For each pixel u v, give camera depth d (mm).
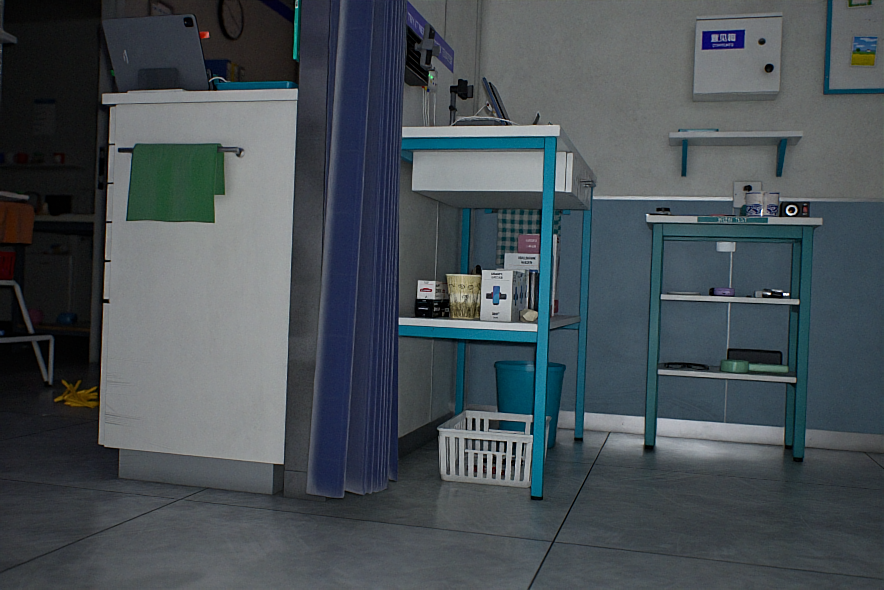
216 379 1982
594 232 3034
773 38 2760
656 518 1868
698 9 2946
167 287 2017
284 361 1938
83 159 7266
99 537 1582
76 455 2289
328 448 1713
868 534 1803
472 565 1503
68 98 7306
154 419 2024
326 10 1904
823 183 2841
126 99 2040
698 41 2821
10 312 6745
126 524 1671
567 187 2180
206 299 1990
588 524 1798
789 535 1773
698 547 1663
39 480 1999
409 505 1899
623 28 3011
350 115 1719
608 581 1446
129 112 2045
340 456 1705
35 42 7395
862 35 2802
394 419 1875
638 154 2996
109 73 4684
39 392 3464
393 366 1877
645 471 2362
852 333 2815
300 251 1918
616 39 3017
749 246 2899
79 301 6671
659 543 1680
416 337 2514
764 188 2888
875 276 2798
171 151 1947
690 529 1790
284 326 1938
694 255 2945
